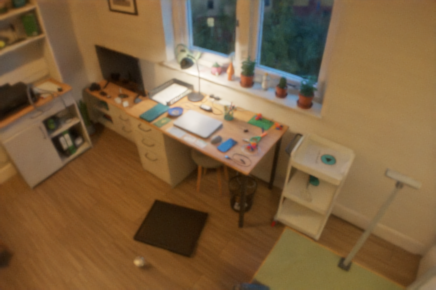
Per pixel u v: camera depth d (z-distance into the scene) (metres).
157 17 2.338
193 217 2.327
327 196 2.027
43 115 2.378
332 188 2.085
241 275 1.985
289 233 1.441
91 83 3.008
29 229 2.210
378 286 1.202
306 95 1.945
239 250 2.140
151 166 2.603
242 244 2.180
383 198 1.997
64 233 2.205
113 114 2.957
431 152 1.583
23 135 2.259
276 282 1.242
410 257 2.039
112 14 2.672
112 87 3.063
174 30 2.488
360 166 1.975
